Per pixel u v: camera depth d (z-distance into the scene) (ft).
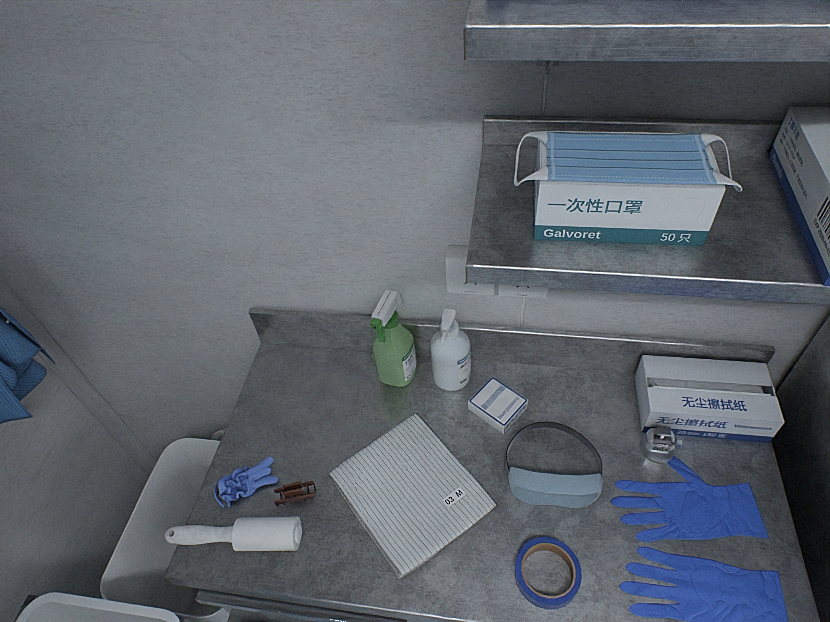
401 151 2.892
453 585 3.002
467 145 2.810
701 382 3.515
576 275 2.167
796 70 2.329
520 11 1.587
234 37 2.581
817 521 3.147
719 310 3.369
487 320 3.742
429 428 3.577
